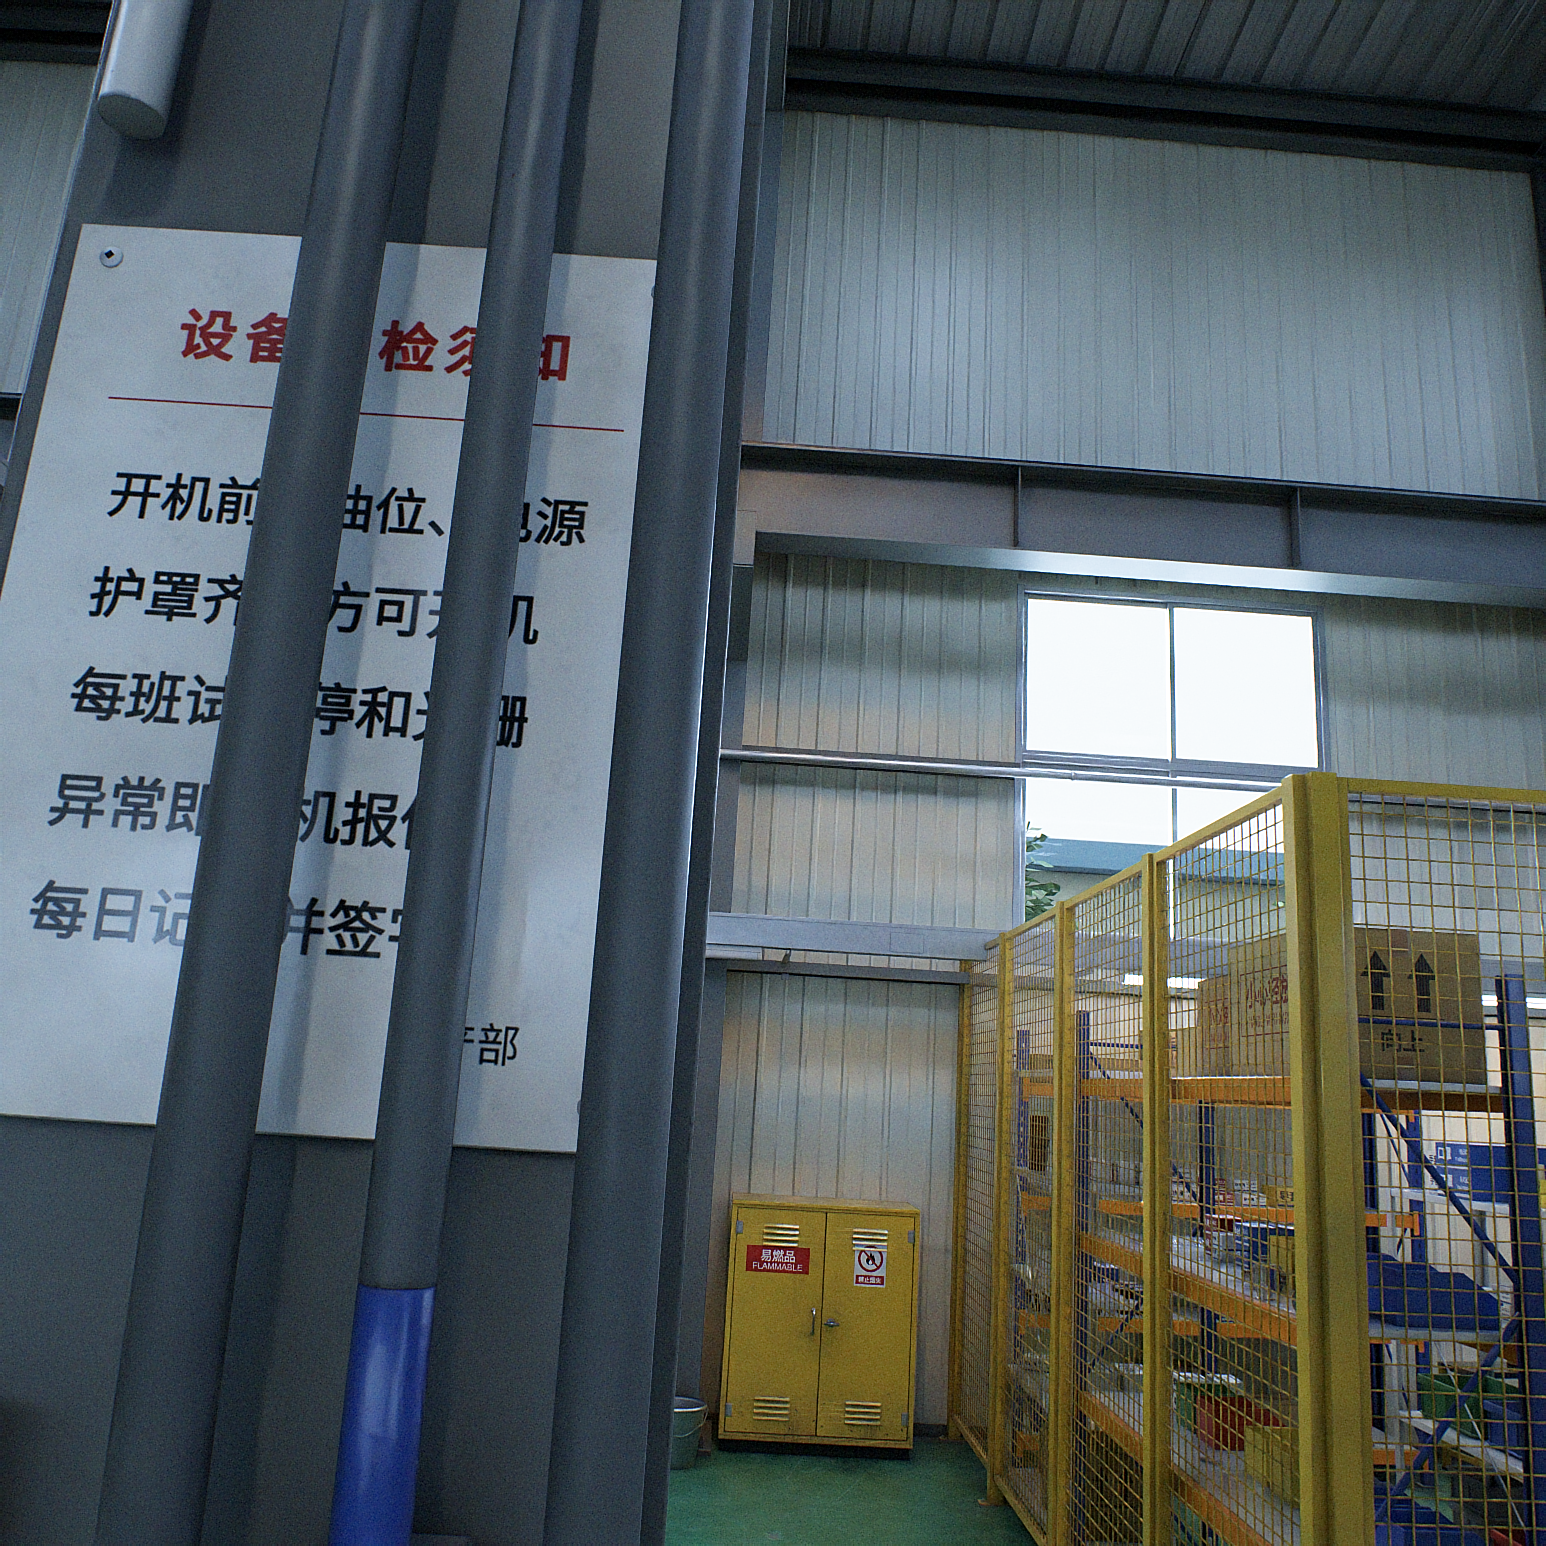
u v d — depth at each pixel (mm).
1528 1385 2760
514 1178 418
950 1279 6598
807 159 8112
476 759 390
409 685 452
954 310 7884
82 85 8066
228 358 479
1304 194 8169
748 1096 6775
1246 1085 3095
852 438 7671
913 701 7307
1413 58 7868
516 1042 425
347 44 443
